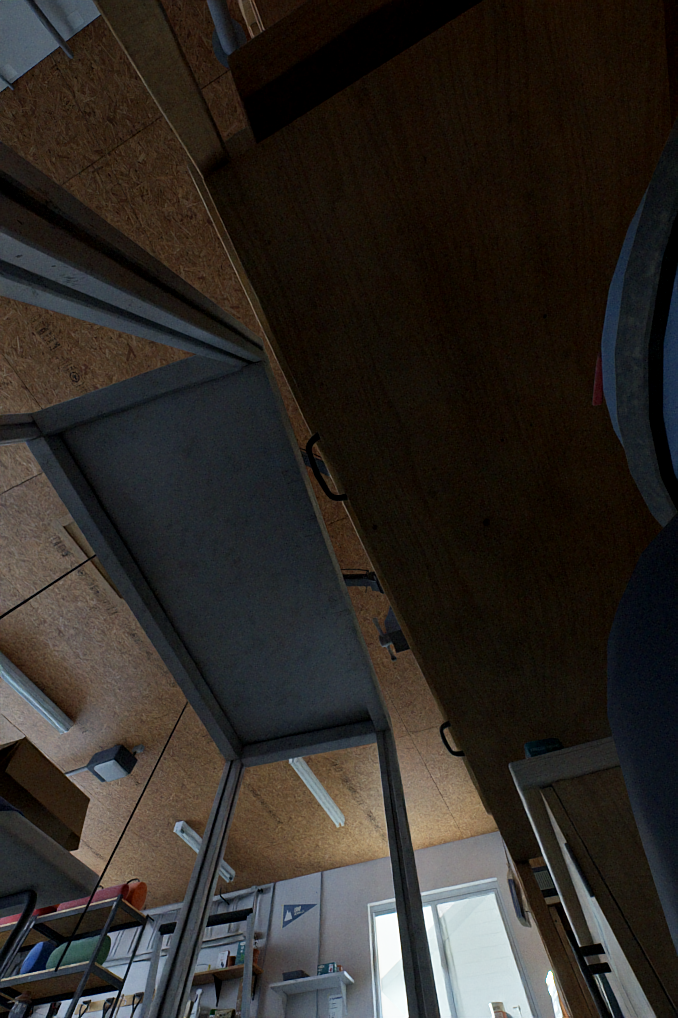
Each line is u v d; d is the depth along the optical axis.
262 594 0.689
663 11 0.314
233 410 0.556
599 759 0.444
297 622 0.713
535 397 0.440
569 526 0.506
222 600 0.695
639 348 0.137
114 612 2.693
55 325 1.950
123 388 0.510
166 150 1.663
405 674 2.898
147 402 0.553
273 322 0.412
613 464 0.471
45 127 1.636
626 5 0.313
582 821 0.400
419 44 0.324
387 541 0.519
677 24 0.330
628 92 0.334
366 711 0.808
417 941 0.475
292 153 0.354
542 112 0.340
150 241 1.798
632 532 0.509
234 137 0.468
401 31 0.362
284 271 0.392
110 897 3.068
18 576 2.580
